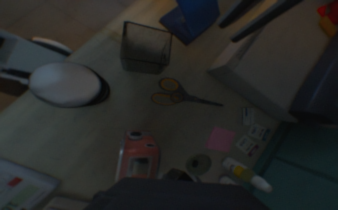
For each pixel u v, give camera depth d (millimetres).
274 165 339
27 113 204
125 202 63
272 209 283
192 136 301
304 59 315
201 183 86
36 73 151
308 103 270
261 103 320
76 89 163
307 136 330
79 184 230
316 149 300
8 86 647
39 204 212
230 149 338
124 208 58
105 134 241
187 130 296
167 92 278
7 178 185
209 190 75
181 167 294
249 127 357
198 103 303
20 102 201
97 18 911
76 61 223
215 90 318
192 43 294
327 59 307
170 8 275
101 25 921
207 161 314
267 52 274
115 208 58
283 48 290
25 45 300
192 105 298
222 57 280
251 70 261
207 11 243
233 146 341
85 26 889
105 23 928
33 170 206
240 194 72
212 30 310
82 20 883
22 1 781
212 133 310
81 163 230
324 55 321
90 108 232
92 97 171
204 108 309
